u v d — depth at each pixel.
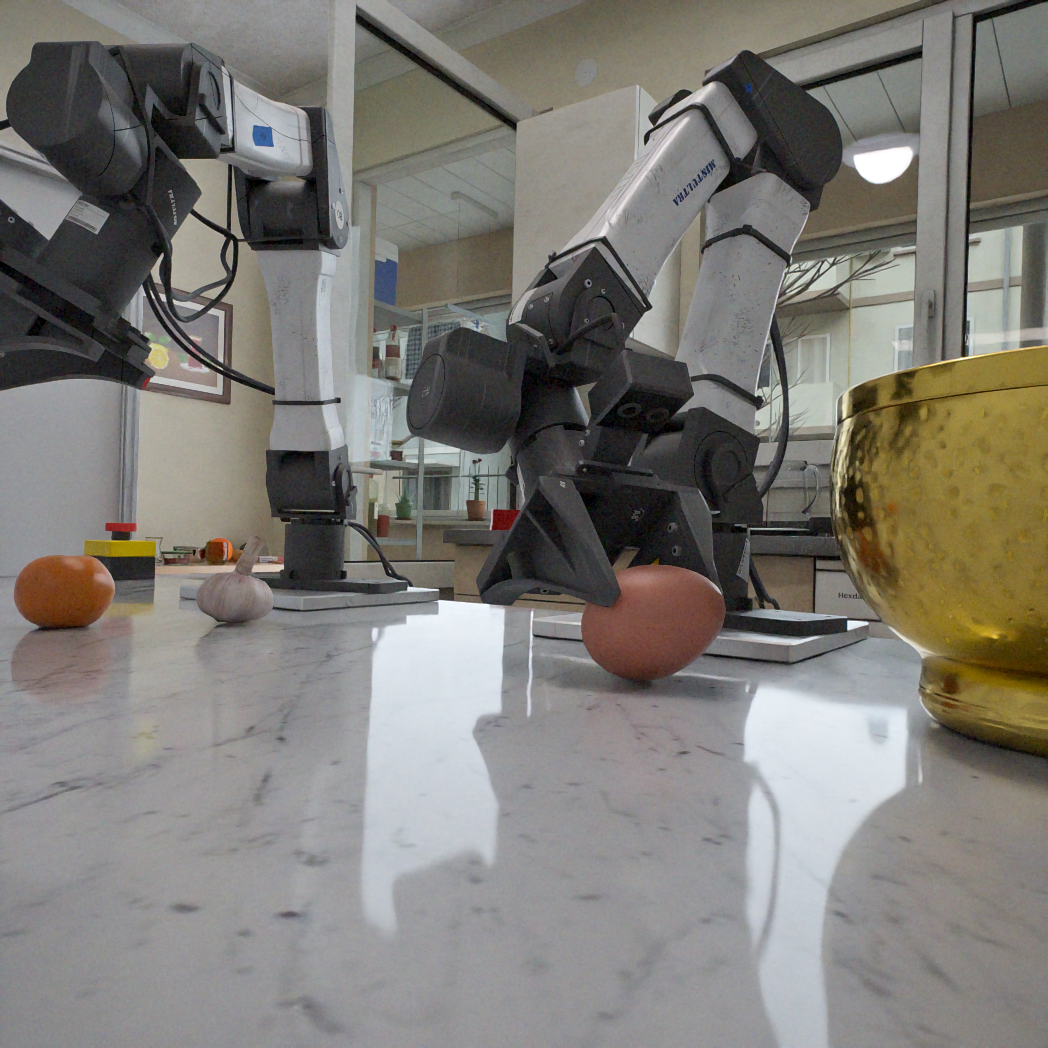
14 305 0.520
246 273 3.638
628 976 0.143
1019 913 0.173
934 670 0.343
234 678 0.418
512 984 0.140
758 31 2.550
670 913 0.167
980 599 0.288
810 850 0.204
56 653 0.487
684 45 2.686
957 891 0.183
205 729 0.311
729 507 0.605
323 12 3.109
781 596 1.885
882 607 0.339
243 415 3.634
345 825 0.212
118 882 0.176
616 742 0.306
